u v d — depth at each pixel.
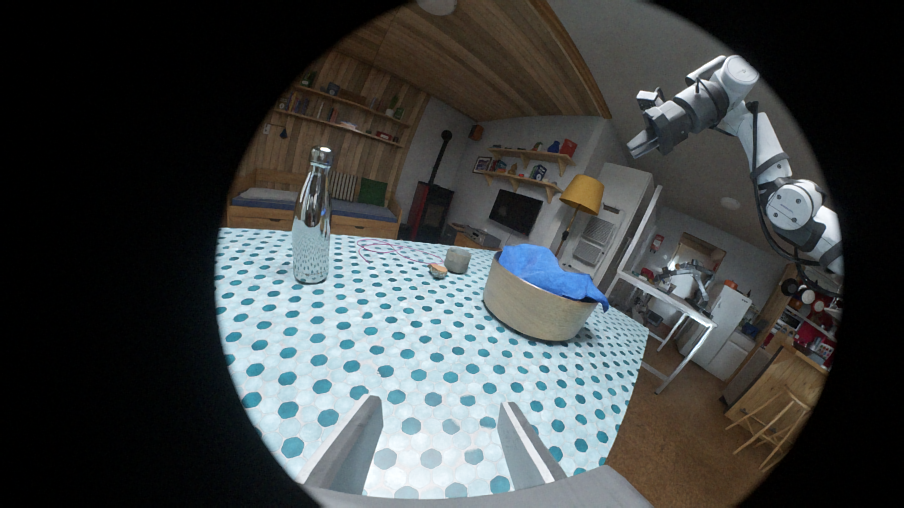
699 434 1.130
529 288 0.369
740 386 1.498
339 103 1.390
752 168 0.210
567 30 0.725
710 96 0.187
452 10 0.638
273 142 1.059
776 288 2.078
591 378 0.360
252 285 0.172
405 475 0.114
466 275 0.603
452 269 0.557
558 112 1.870
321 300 0.244
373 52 1.089
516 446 0.064
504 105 2.065
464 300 0.460
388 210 2.450
